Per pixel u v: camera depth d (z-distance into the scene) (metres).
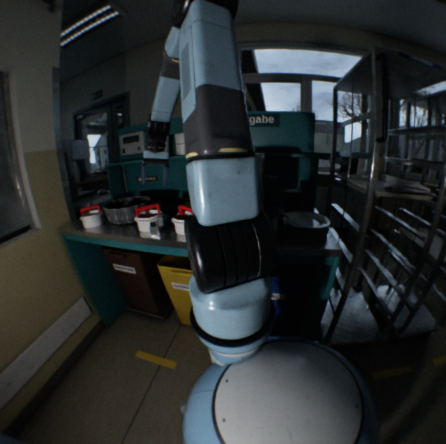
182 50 0.242
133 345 0.977
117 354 0.883
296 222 0.735
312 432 0.188
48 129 0.634
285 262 0.661
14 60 0.349
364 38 1.660
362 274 1.278
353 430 0.188
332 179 1.070
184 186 1.272
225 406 0.252
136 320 1.187
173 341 1.064
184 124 0.274
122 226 0.796
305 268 1.158
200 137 0.233
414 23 1.159
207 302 0.282
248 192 0.269
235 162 0.249
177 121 1.113
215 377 0.334
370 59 0.479
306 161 1.120
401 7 1.009
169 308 1.282
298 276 1.017
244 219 0.283
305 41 1.847
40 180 0.642
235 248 0.263
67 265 0.830
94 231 0.733
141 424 0.529
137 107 2.371
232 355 0.336
